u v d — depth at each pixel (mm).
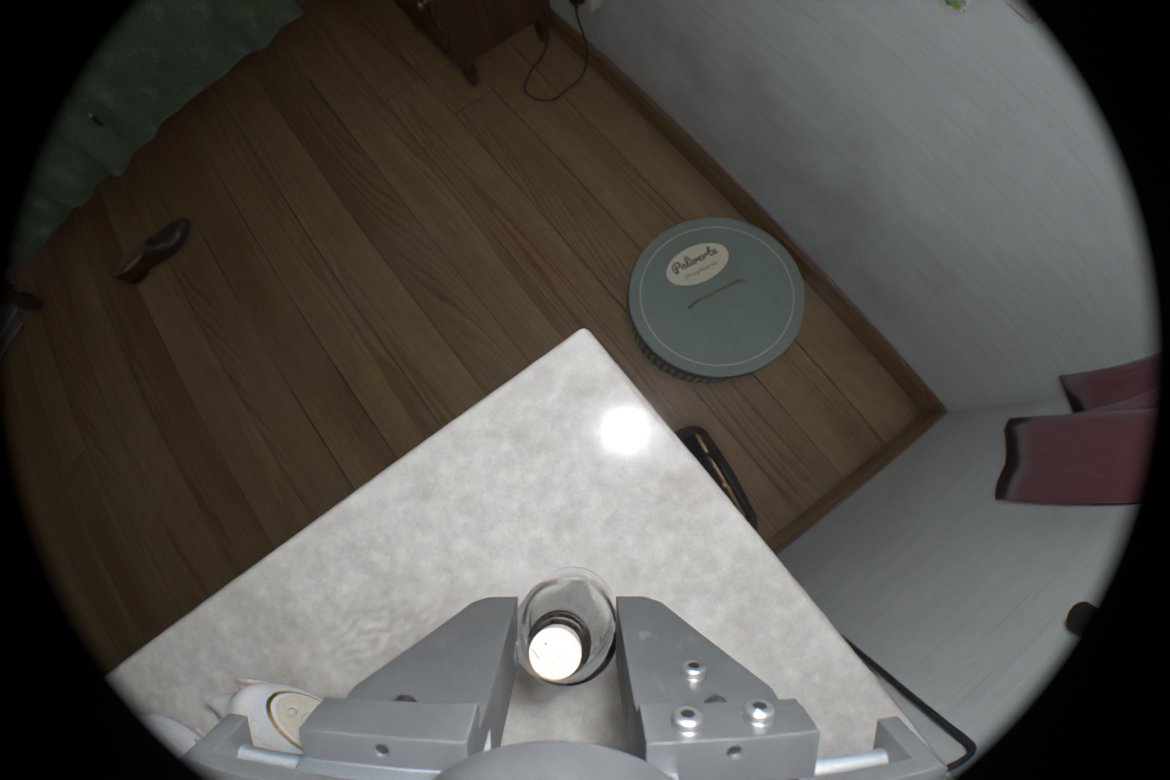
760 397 1262
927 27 587
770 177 1147
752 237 1162
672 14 1017
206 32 1244
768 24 823
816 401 1250
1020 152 594
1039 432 535
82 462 1372
